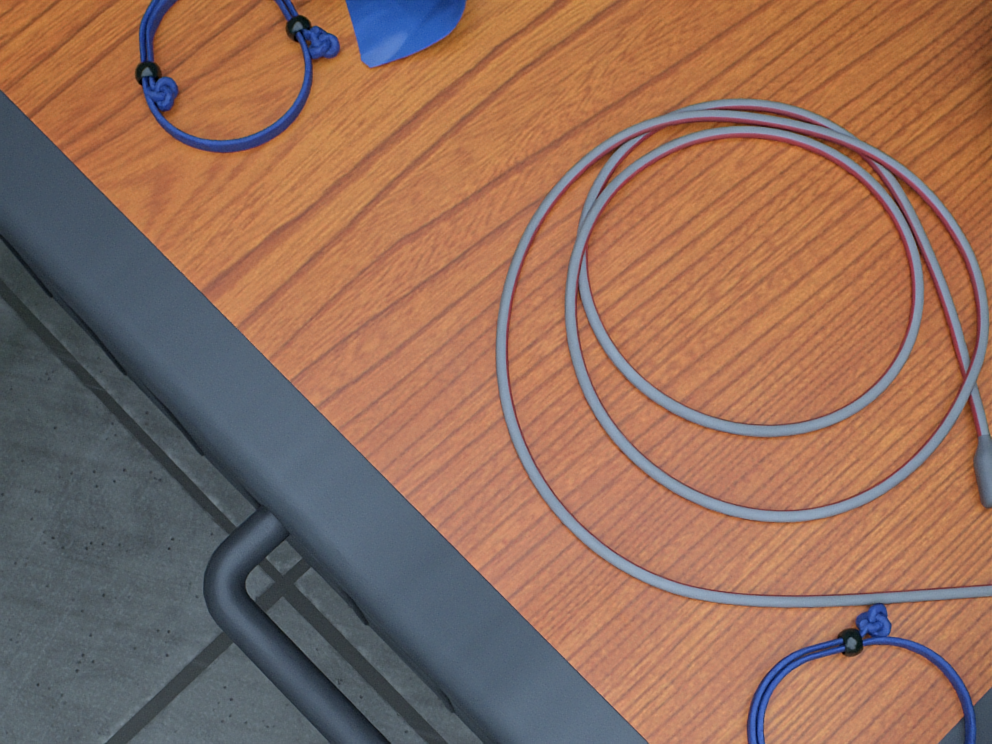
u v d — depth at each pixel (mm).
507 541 477
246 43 501
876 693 475
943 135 506
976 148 506
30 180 492
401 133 498
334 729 485
